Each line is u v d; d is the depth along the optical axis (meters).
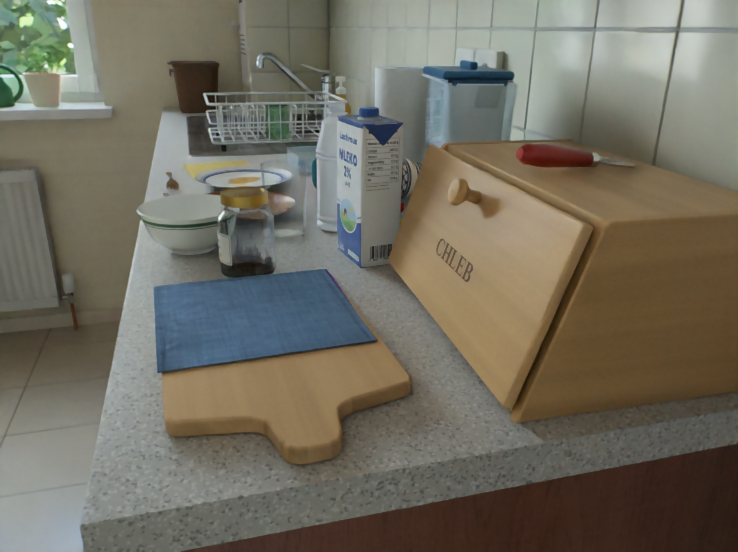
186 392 0.523
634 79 0.756
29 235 2.445
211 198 0.953
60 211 2.539
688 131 0.681
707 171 0.661
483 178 0.628
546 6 0.922
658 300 0.505
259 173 1.344
